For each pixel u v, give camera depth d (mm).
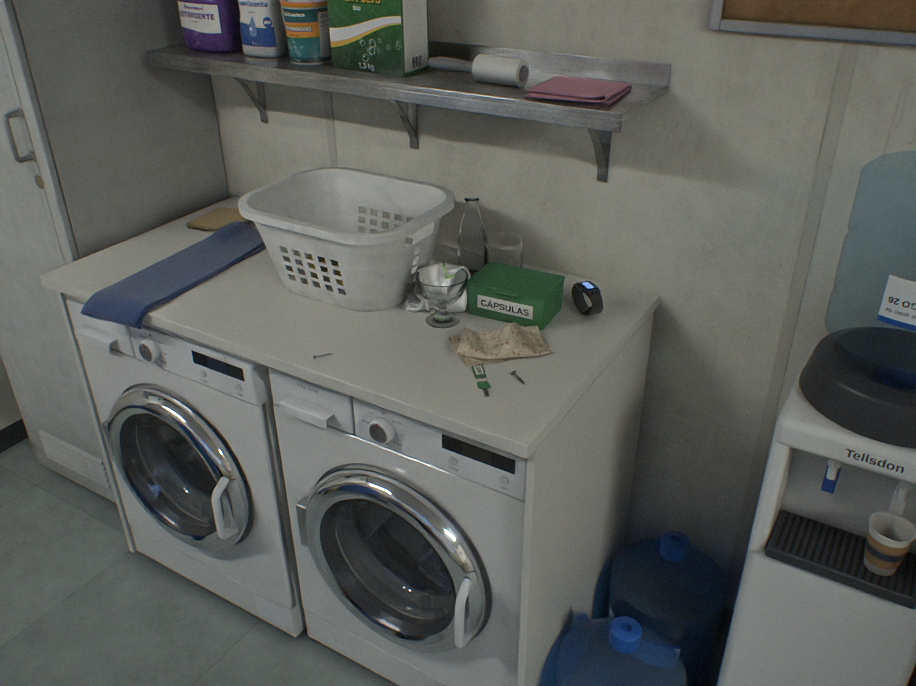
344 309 1720
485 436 1343
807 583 1447
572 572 1729
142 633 2088
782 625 1516
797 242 1564
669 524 2030
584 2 1580
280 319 1683
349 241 1555
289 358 1546
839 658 1481
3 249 2128
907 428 1258
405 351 1565
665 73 1552
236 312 1712
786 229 1565
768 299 1644
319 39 1744
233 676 1973
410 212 1838
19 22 1718
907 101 1367
